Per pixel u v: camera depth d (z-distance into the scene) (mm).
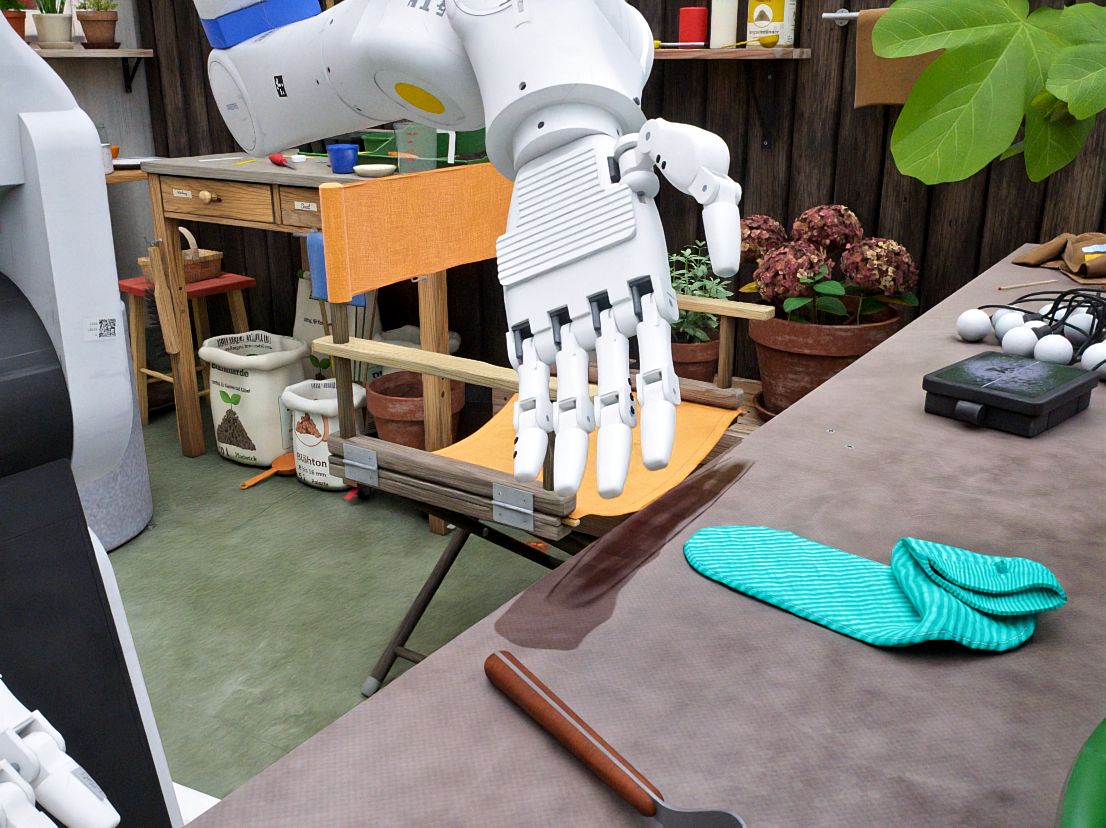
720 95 2358
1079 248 1395
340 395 1633
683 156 429
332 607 2118
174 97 3396
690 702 464
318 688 1847
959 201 2134
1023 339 956
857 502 670
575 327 464
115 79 3395
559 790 409
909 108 1681
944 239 2171
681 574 579
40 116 589
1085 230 2022
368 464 1633
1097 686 474
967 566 534
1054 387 797
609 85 483
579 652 504
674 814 375
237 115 818
